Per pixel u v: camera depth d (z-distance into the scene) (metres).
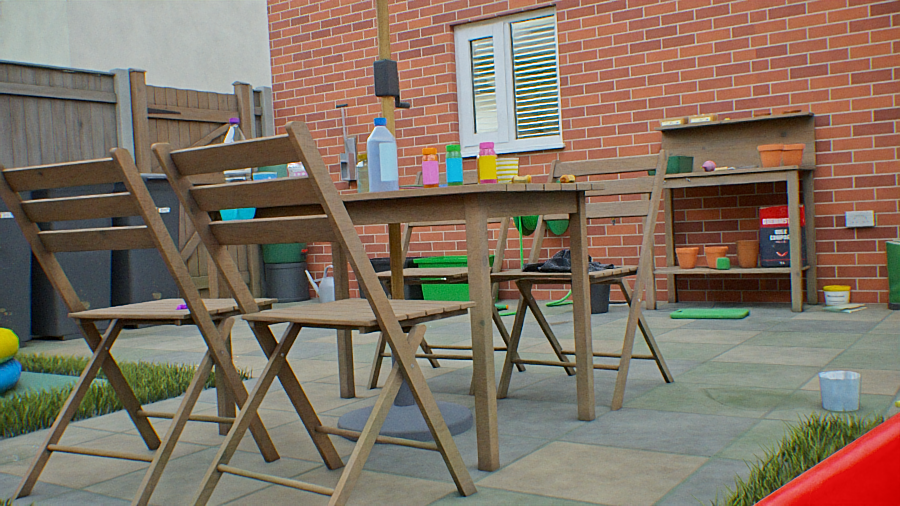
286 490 2.179
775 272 5.073
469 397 3.165
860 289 5.243
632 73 5.944
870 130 5.159
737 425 2.570
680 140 5.750
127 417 3.141
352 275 7.425
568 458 2.324
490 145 2.273
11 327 5.238
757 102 5.504
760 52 5.475
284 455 2.509
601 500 1.978
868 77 5.147
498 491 2.082
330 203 1.736
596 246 6.171
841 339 3.991
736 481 2.062
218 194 1.952
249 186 1.874
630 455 2.321
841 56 5.220
